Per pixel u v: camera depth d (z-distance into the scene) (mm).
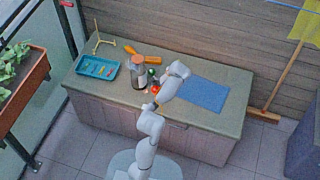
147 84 1952
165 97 1317
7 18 1491
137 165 1543
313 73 1927
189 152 2140
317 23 1322
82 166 2200
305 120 1976
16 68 1534
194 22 1932
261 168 2198
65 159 2229
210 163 2177
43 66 1593
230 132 1763
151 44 2238
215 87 1935
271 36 1814
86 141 2311
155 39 2180
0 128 1385
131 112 1955
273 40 1833
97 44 2118
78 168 2191
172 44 2161
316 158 1785
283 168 2197
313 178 2021
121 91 1920
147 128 1226
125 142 2308
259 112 2364
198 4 1812
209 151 2021
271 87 2170
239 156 2250
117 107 1971
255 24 1786
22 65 1546
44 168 2188
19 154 1960
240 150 2277
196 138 1937
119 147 2285
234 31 1881
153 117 1233
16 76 1506
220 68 2030
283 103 2263
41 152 2258
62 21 1935
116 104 1945
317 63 1850
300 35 1430
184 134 1949
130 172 1541
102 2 2067
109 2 2045
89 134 2345
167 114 1828
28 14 1661
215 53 2090
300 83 2039
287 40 1796
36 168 2179
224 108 1853
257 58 1994
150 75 1961
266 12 1695
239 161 2228
